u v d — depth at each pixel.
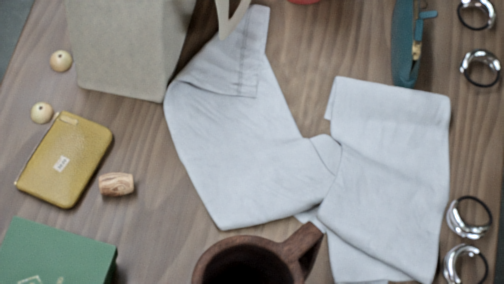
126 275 1.049
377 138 1.152
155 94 1.147
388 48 1.225
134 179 1.110
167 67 1.149
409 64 1.130
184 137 1.139
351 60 1.212
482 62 1.217
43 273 0.992
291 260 0.886
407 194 1.103
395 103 1.153
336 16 1.246
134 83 1.135
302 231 0.904
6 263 0.995
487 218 1.109
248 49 1.204
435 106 1.155
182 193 1.105
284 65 1.202
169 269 1.056
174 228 1.082
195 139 1.138
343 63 1.209
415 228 1.087
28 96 1.159
